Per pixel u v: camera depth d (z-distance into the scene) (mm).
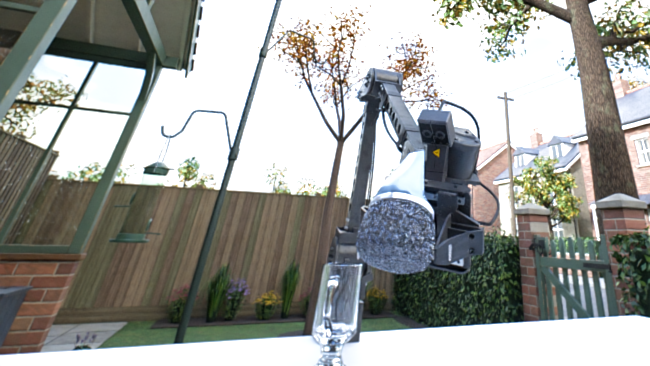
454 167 503
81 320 4601
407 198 384
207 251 1228
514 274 3885
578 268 3248
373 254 370
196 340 4005
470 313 4107
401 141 692
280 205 5990
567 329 981
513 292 3798
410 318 5353
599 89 5385
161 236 5248
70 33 3446
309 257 5834
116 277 4887
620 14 7524
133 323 4670
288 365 648
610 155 4903
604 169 4859
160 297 4974
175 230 5333
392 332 898
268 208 5910
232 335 4244
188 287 4855
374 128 993
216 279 4938
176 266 5171
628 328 1013
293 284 5338
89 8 3321
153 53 3316
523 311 3754
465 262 434
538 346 812
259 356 692
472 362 692
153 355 681
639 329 1005
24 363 622
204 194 5656
